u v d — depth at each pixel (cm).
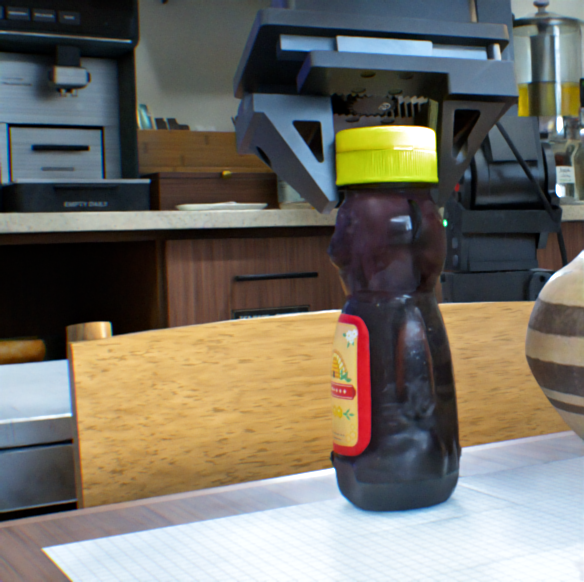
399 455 43.1
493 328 76.7
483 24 47.1
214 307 195.9
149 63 249.1
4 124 192.8
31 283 232.6
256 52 45.5
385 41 45.3
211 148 226.5
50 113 197.1
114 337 62.1
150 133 219.4
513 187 98.7
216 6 258.0
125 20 192.1
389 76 45.3
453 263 101.8
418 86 46.6
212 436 64.8
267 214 199.0
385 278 43.7
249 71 47.0
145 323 198.5
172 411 63.4
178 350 64.2
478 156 98.3
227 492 48.6
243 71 47.0
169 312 191.3
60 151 198.1
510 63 47.0
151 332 63.5
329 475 51.4
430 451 43.5
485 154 98.6
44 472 66.8
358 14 45.0
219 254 196.5
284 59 45.0
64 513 45.7
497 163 98.4
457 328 75.5
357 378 43.6
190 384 64.4
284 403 68.1
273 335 68.3
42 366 96.0
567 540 39.0
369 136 43.8
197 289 194.2
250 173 208.5
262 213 198.4
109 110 203.0
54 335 213.0
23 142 194.6
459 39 46.7
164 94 251.0
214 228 199.2
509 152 98.8
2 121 192.6
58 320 235.6
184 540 40.7
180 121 253.0
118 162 203.8
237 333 66.9
